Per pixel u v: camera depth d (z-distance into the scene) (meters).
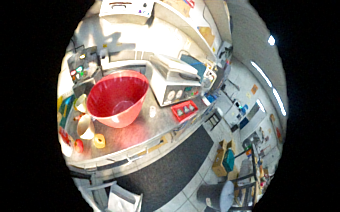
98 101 0.146
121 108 0.274
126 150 0.186
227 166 0.618
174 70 0.305
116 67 0.386
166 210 0.307
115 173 0.413
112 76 0.213
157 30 0.384
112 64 0.335
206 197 0.357
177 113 0.401
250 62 0.811
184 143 1.162
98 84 0.141
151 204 0.331
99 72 0.232
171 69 0.299
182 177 0.727
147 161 0.756
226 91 2.516
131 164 0.625
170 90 0.322
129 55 0.407
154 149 0.919
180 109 0.435
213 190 0.370
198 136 1.375
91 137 0.102
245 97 1.645
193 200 0.453
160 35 0.435
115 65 0.362
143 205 0.283
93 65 0.150
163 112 0.373
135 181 0.489
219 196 0.229
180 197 0.490
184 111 0.434
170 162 0.857
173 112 0.393
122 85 0.280
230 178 0.545
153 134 0.269
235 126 1.908
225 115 2.405
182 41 0.591
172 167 0.809
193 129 1.473
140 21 0.212
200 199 0.410
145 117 0.309
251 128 1.459
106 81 0.187
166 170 0.753
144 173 0.620
